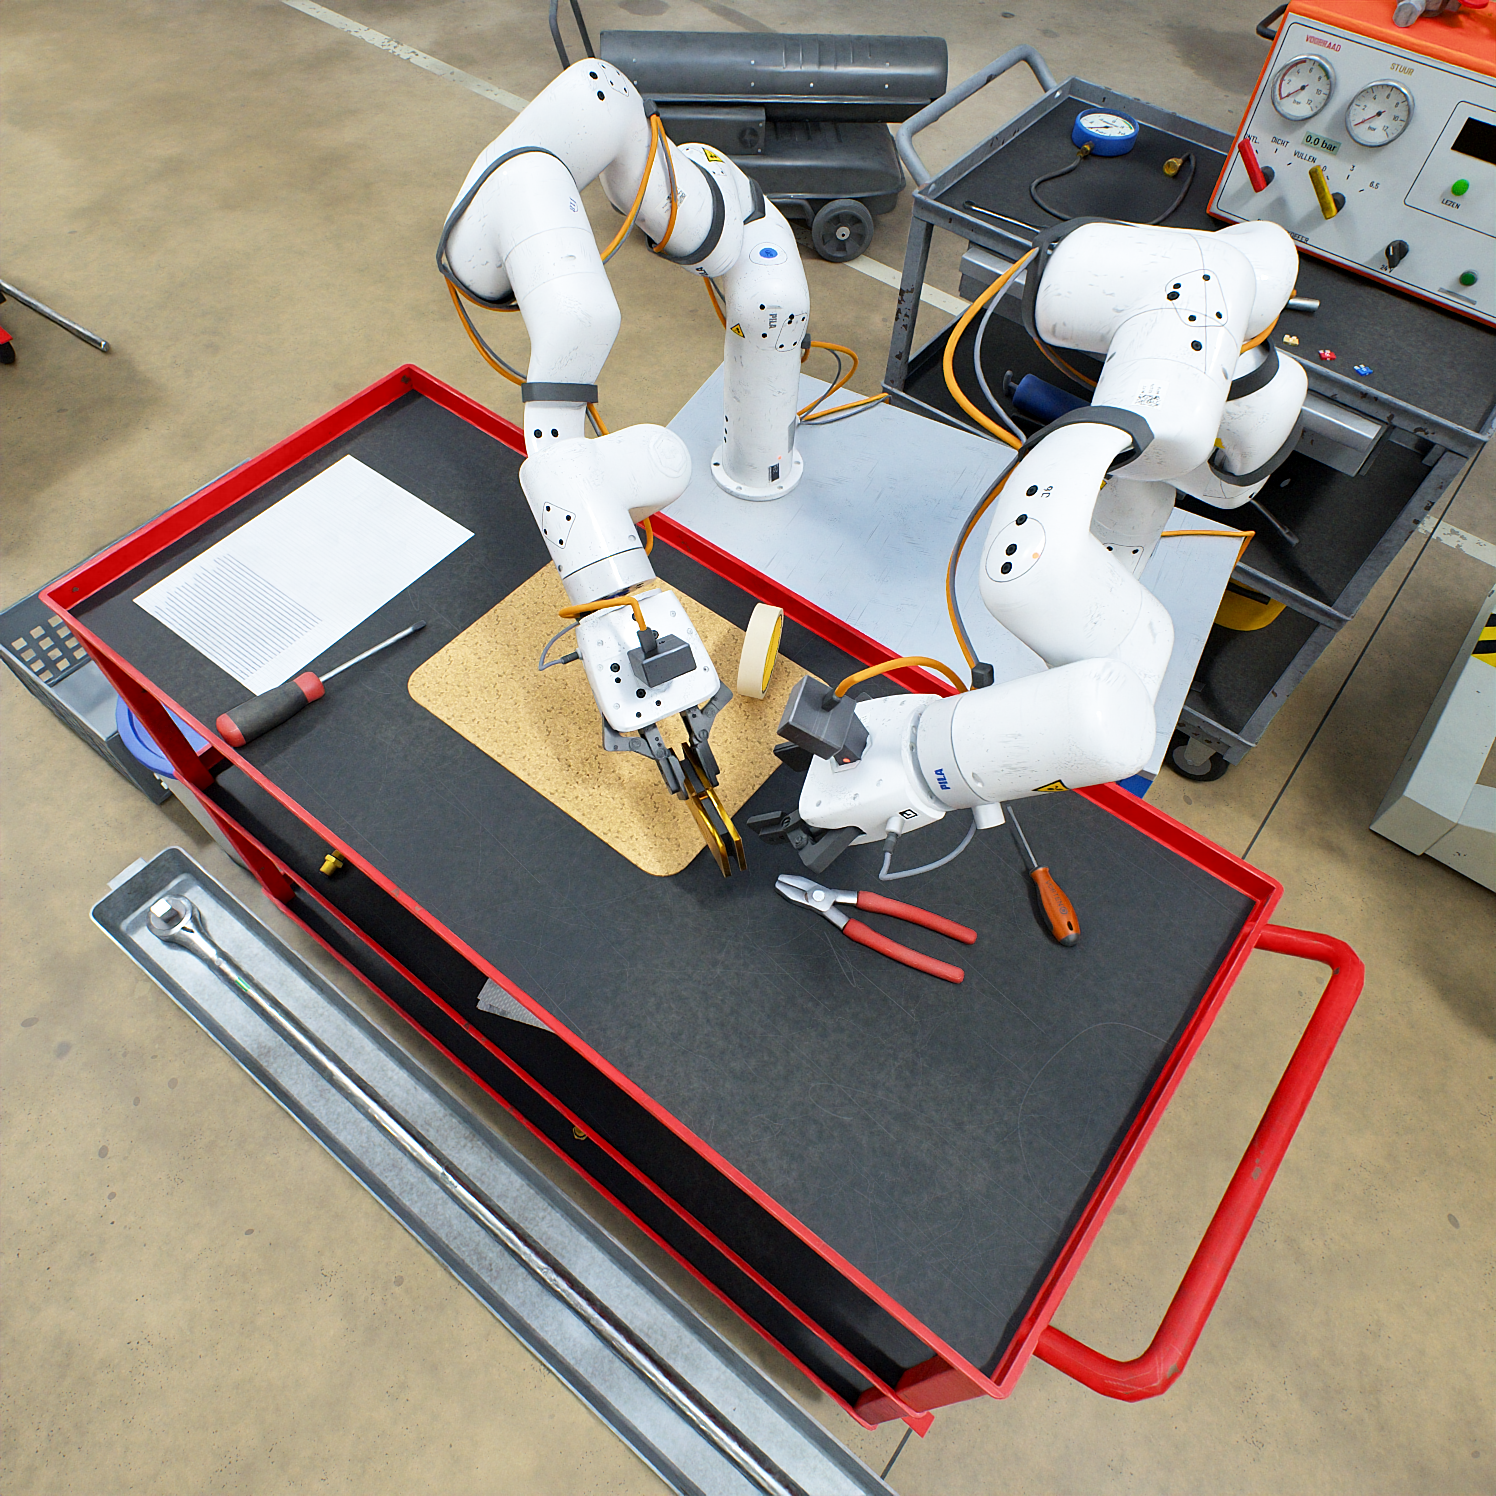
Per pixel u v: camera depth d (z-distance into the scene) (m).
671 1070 0.884
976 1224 0.826
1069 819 1.034
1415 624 2.379
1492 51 1.334
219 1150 1.669
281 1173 1.654
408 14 3.871
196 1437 1.461
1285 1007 1.864
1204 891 0.995
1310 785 2.127
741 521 1.408
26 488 2.462
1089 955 0.955
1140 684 0.640
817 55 2.796
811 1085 0.881
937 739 0.687
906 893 0.983
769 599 1.173
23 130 3.333
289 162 3.284
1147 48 3.929
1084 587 0.625
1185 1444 1.497
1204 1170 1.705
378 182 3.239
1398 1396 1.539
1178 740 2.063
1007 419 0.724
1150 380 0.692
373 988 1.587
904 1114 0.871
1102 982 0.941
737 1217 1.139
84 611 1.135
